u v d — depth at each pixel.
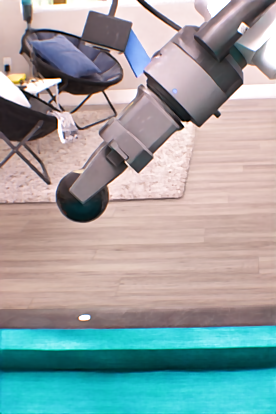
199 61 0.785
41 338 0.864
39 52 5.628
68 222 3.741
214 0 0.799
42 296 2.925
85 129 5.666
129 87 6.681
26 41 5.661
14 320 0.911
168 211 3.832
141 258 3.256
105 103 6.719
